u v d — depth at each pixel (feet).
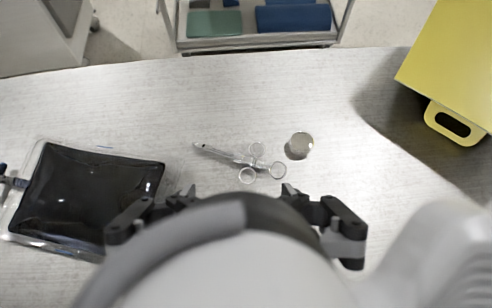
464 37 1.166
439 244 0.224
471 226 0.219
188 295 0.175
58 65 4.693
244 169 1.438
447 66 1.252
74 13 4.409
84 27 4.945
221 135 1.539
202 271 0.199
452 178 1.491
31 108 1.567
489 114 1.232
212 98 1.626
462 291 0.220
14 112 1.554
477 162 1.534
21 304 1.175
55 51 4.406
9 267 1.233
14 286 1.202
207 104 1.610
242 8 5.263
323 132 1.568
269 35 4.899
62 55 4.510
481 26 1.113
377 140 1.561
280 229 0.282
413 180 1.478
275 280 0.189
